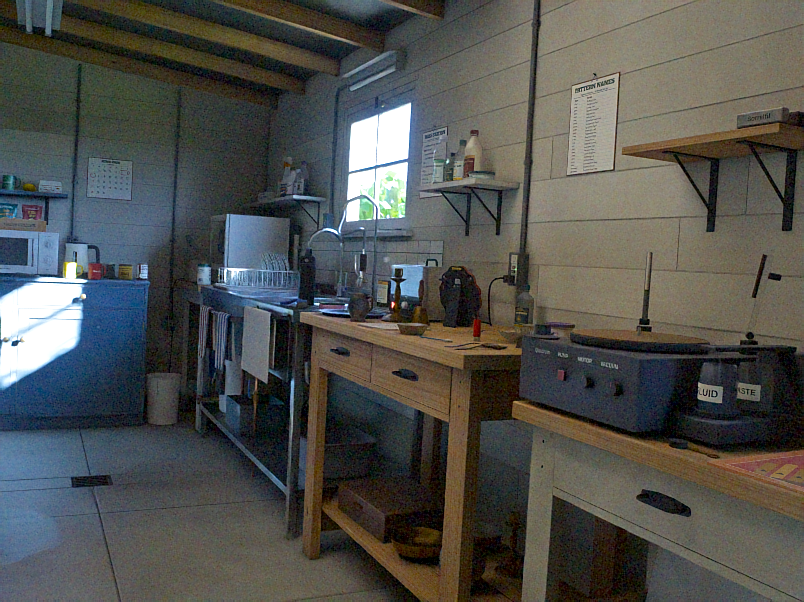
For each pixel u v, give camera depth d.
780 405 1.481
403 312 2.767
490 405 1.868
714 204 1.890
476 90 2.947
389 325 2.385
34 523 2.975
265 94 5.352
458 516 1.839
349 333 2.394
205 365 4.522
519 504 2.611
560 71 2.474
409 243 3.425
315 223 4.589
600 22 2.301
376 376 2.292
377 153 3.817
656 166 2.080
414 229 3.394
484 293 2.855
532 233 2.590
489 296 2.574
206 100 5.362
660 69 2.071
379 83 3.790
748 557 1.207
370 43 3.718
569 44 2.434
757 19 1.788
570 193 2.412
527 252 2.614
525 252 2.624
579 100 2.379
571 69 2.422
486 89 2.882
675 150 1.802
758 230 1.774
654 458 1.349
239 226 4.704
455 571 1.843
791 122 1.597
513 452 2.653
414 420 3.210
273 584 2.564
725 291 1.856
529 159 2.604
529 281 2.598
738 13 1.838
